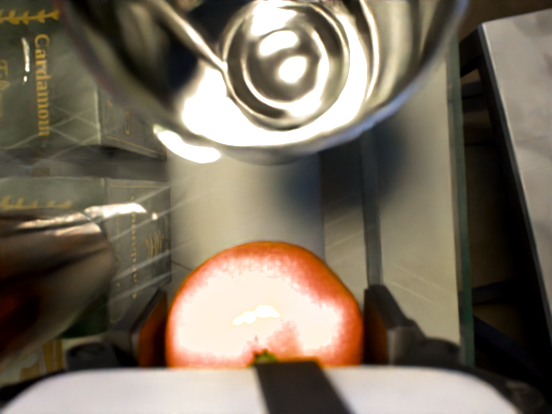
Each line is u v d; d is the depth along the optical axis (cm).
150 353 15.3
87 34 9.4
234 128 19.6
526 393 11.5
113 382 10.1
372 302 16.1
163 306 17.1
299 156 14.3
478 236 127.9
